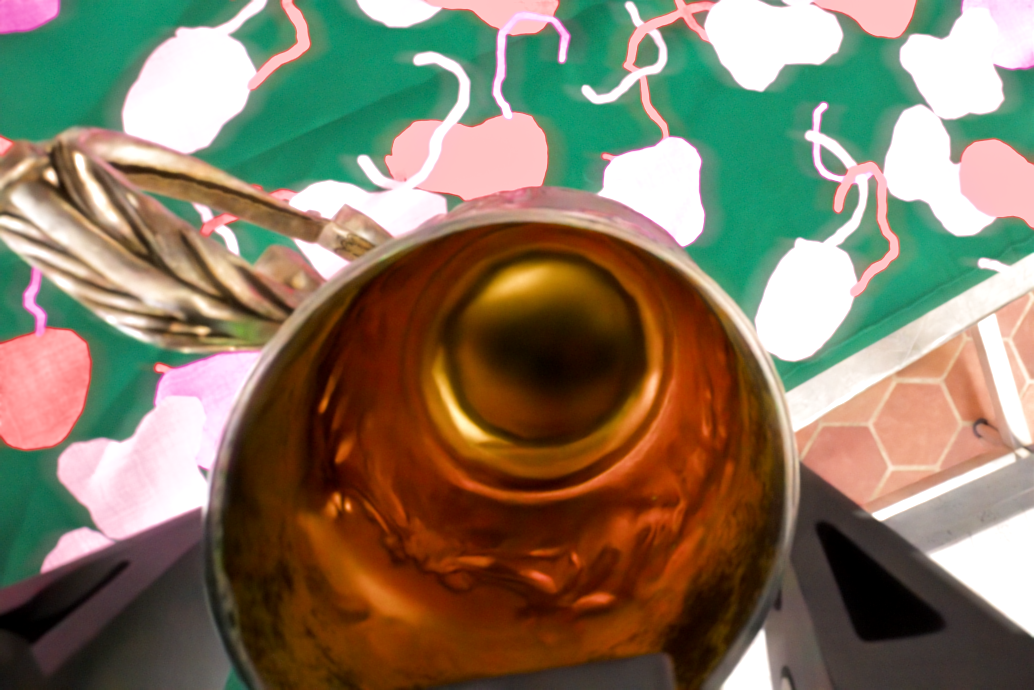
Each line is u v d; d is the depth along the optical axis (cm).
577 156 35.9
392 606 11.8
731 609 10.1
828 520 10.3
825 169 38.2
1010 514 45.8
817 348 37.7
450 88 35.0
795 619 9.5
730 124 37.4
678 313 18.0
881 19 39.2
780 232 37.6
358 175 34.1
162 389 32.2
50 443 31.3
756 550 10.3
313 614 10.0
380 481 14.8
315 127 33.8
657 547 14.1
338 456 13.7
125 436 31.8
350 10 34.3
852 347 38.1
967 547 45.0
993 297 39.7
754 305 37.2
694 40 37.3
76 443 31.5
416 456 16.3
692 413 16.9
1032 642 8.7
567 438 17.9
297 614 9.7
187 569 8.6
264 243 33.2
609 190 36.1
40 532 31.1
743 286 37.1
